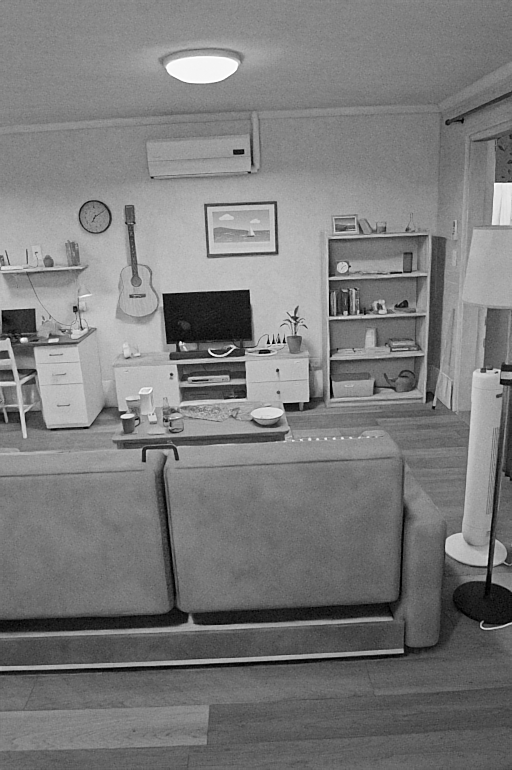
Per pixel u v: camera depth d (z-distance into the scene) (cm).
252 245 475.9
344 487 186.6
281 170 460.4
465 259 426.4
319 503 188.1
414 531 189.7
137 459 189.4
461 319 441.3
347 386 482.8
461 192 418.7
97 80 321.4
